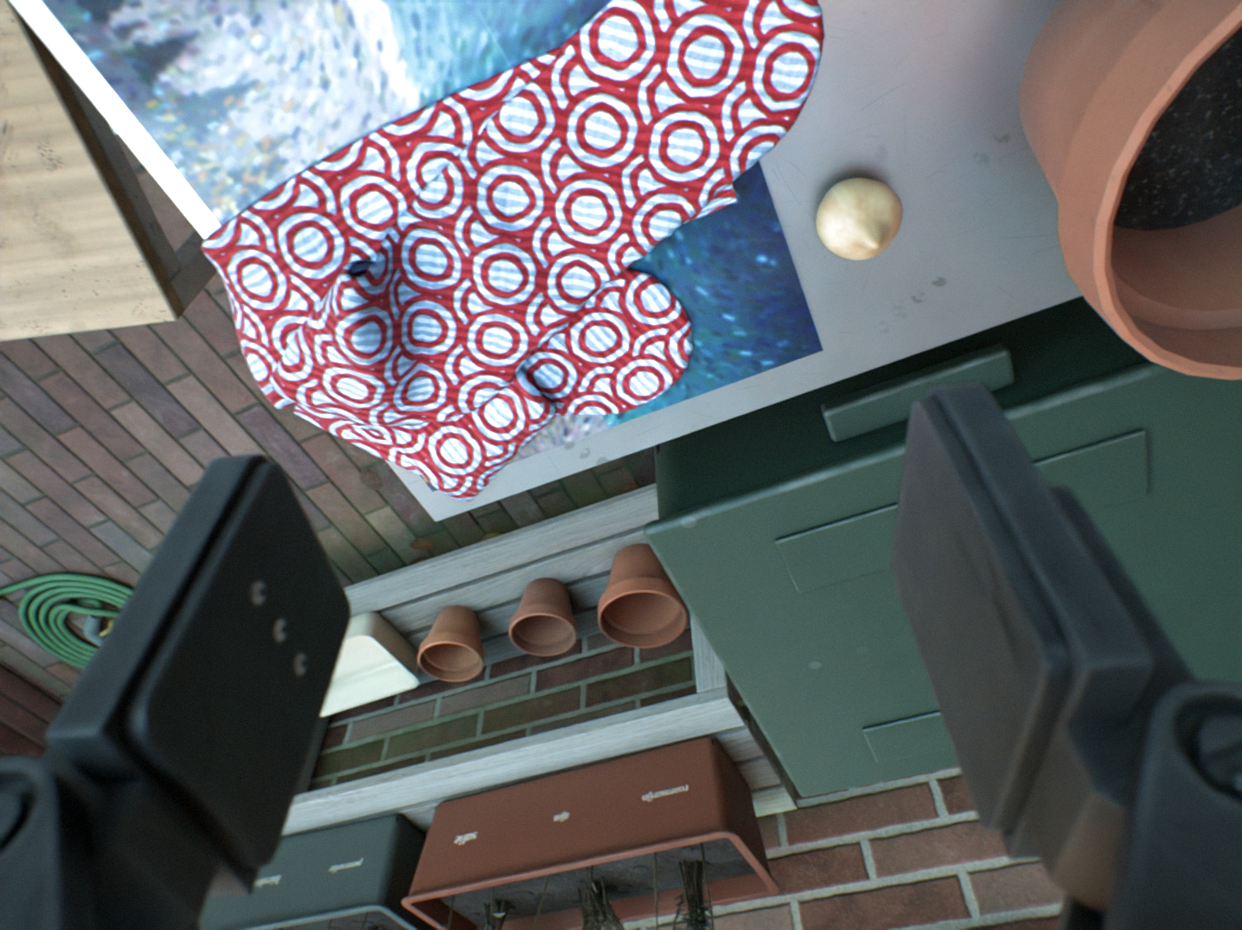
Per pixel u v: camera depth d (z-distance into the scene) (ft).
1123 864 0.178
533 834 3.409
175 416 4.998
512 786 3.663
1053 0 1.030
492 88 1.088
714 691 3.296
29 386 4.864
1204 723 0.200
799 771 2.525
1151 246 1.034
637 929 3.770
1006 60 1.075
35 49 1.590
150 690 0.238
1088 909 0.230
